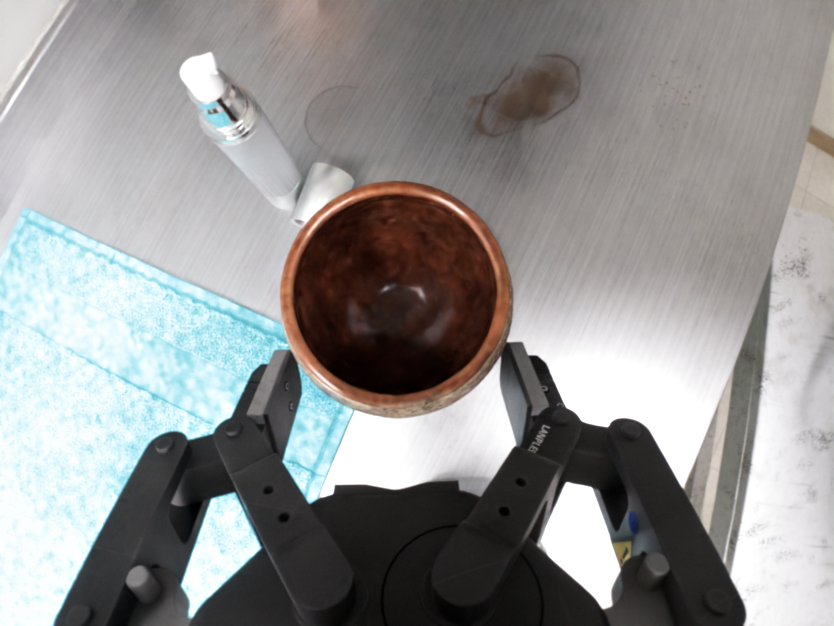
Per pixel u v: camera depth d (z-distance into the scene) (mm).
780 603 397
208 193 353
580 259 341
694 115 353
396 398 135
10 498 323
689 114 353
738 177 346
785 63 358
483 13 367
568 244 342
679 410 326
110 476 324
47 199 356
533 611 78
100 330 337
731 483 441
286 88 362
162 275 341
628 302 336
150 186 354
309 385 329
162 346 335
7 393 333
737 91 355
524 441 115
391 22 367
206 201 352
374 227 174
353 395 135
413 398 135
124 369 333
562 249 342
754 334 452
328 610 72
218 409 329
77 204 354
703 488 993
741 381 460
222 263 346
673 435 324
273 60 365
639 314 335
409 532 94
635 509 99
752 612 397
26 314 340
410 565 87
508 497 94
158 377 332
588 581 313
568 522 319
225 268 345
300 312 157
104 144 360
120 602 79
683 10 365
